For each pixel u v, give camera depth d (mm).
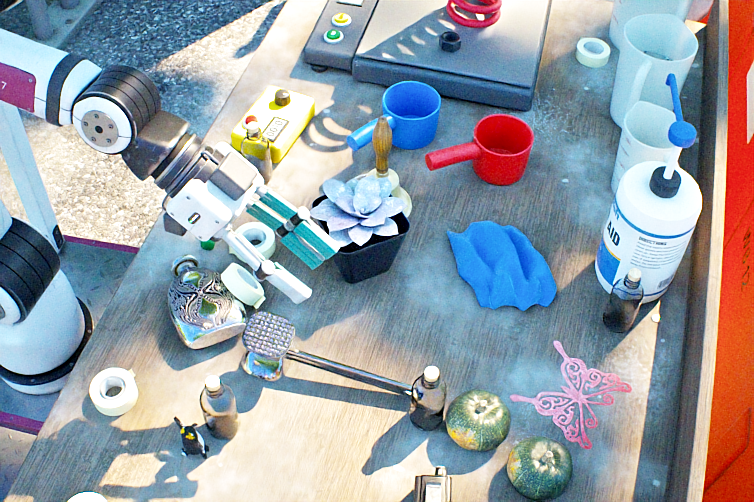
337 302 1155
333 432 1041
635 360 1106
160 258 1194
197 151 873
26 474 994
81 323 1281
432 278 1180
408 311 1148
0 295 1115
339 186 1140
